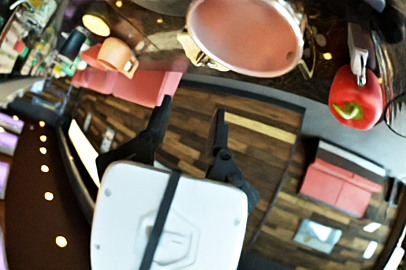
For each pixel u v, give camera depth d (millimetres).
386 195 1153
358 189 1559
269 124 1693
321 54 137
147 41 302
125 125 2959
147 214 79
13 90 318
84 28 286
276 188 1492
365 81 83
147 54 372
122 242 67
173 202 84
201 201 88
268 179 1558
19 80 370
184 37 189
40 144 3132
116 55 321
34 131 3449
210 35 124
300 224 2064
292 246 2018
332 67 142
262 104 1779
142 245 70
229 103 1997
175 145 2241
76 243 1435
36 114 4292
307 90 227
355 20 59
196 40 108
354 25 64
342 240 1518
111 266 59
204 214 84
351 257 1233
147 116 2680
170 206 81
